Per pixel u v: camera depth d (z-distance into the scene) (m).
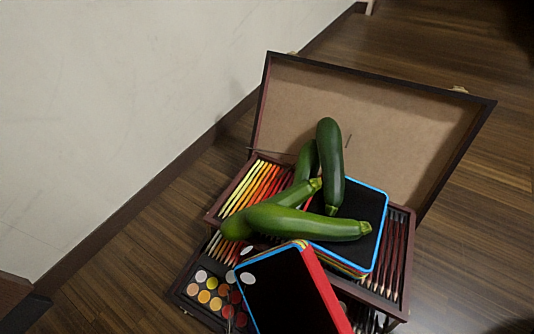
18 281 0.384
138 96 0.456
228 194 0.501
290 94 0.510
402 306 0.356
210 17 0.522
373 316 0.422
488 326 0.422
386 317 0.425
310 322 0.335
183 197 0.614
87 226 0.481
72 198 0.429
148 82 0.461
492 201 0.583
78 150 0.403
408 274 0.388
